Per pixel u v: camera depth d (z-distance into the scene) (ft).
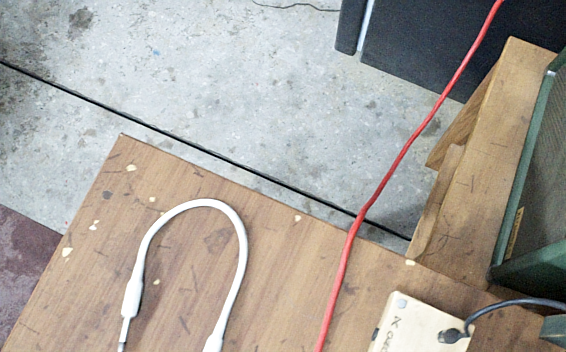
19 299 4.256
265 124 4.581
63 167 4.506
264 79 4.673
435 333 1.672
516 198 2.581
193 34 4.772
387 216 4.399
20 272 4.303
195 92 4.650
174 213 1.844
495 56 3.762
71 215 4.414
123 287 1.806
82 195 4.451
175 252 1.831
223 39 4.760
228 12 4.819
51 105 4.630
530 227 2.312
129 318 1.754
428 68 4.228
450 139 3.885
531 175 2.531
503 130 2.755
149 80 4.677
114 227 1.851
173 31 4.780
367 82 4.662
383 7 3.794
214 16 4.811
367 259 1.822
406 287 1.801
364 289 1.800
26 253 4.337
